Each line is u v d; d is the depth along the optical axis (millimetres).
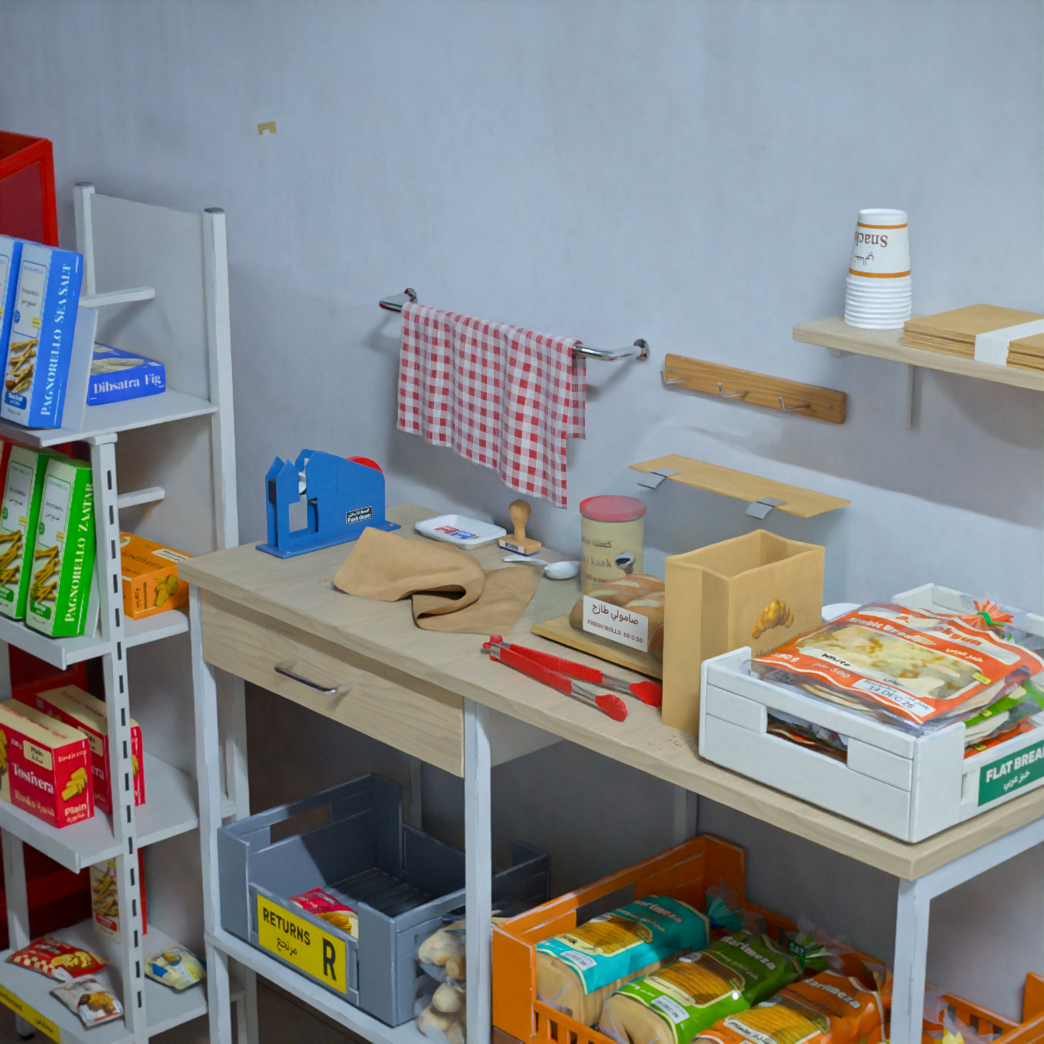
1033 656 2330
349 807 3341
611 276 2919
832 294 2644
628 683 2562
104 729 3195
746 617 2406
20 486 3085
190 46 3528
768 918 2907
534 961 2673
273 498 3069
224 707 3223
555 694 2576
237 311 3581
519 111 2987
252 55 3410
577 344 2899
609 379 2962
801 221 2656
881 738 2171
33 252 2919
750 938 2730
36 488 3068
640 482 2771
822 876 2853
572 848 3221
